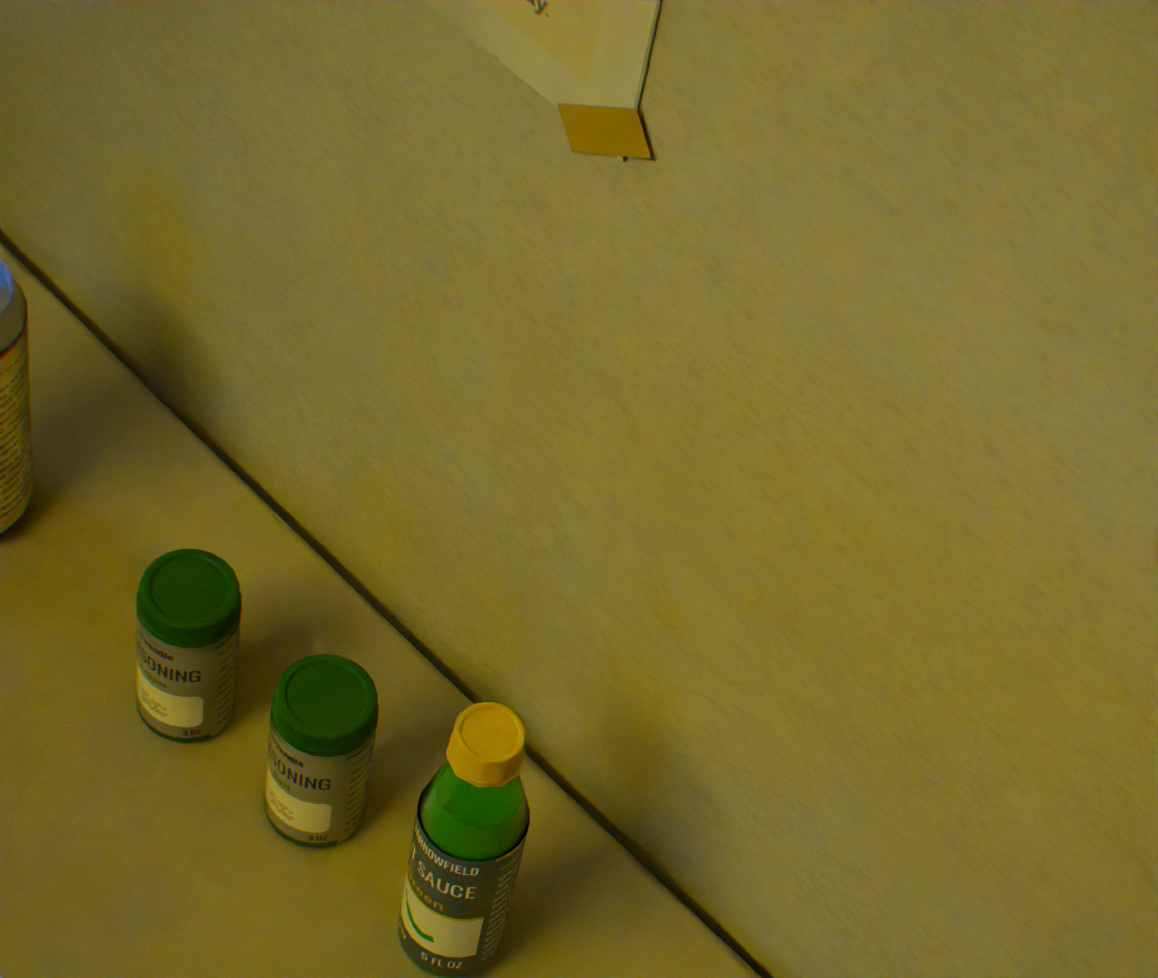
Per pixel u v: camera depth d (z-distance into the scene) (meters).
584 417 1.084
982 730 1.005
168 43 1.164
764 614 1.067
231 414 1.309
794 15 0.868
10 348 1.152
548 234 1.034
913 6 0.827
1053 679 0.958
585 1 0.937
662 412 1.043
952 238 0.872
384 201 1.106
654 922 1.205
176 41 1.158
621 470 1.086
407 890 1.128
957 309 0.889
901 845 1.086
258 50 1.114
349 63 1.069
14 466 1.218
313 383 1.232
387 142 1.080
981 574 0.955
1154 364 0.837
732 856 1.187
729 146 0.928
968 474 0.931
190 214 1.232
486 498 1.174
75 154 1.285
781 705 1.094
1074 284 0.843
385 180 1.096
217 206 1.209
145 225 1.270
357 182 1.113
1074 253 0.836
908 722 1.036
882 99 0.860
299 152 1.133
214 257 1.237
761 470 1.017
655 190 0.971
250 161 1.167
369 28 1.046
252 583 1.272
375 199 1.110
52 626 1.235
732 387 1.002
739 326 0.979
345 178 1.118
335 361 1.206
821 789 1.106
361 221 1.127
